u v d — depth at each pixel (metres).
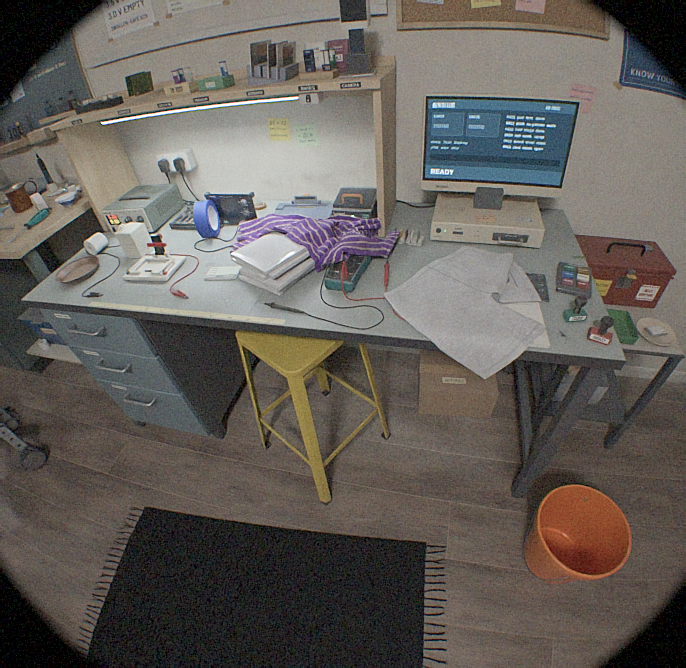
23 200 1.289
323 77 0.839
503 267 0.862
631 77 0.826
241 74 1.046
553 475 1.278
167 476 1.408
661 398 1.452
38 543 1.211
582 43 0.811
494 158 0.940
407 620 0.999
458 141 0.939
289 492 1.329
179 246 1.157
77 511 1.311
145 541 1.219
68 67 1.114
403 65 0.969
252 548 1.189
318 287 0.923
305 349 0.948
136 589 1.098
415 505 1.256
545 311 0.786
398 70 0.982
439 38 0.899
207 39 1.014
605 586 0.989
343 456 1.417
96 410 1.681
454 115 0.902
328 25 0.933
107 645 0.959
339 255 0.898
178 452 1.486
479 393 1.378
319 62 0.916
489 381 1.410
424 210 1.185
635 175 1.007
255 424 1.559
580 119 0.949
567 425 0.887
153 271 1.011
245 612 1.043
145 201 1.221
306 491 1.327
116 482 1.399
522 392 1.334
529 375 1.620
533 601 0.996
